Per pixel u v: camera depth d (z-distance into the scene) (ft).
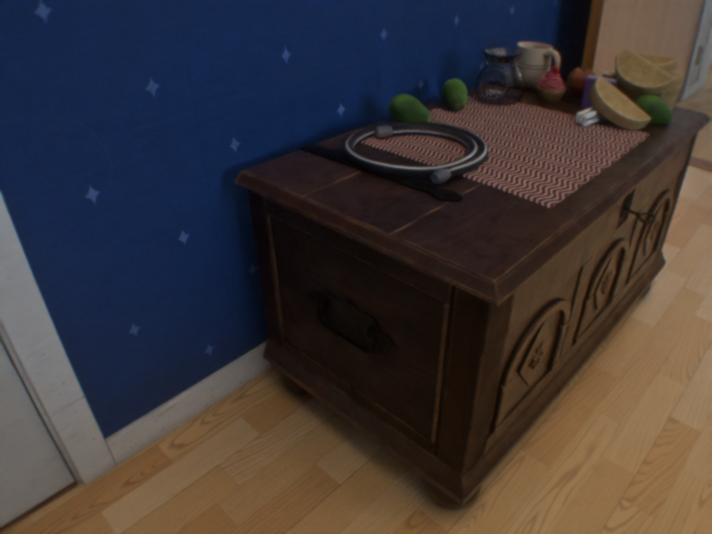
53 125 2.331
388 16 3.588
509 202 2.589
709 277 4.872
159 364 3.308
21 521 2.949
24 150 2.278
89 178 2.551
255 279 3.640
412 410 2.820
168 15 2.517
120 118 2.550
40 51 2.168
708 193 6.390
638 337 4.203
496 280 2.049
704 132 8.291
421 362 2.593
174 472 3.264
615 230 3.073
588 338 3.594
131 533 2.911
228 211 3.256
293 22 3.060
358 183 2.810
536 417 3.164
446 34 4.109
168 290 3.152
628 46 5.451
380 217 2.491
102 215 2.674
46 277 2.574
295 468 3.285
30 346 2.595
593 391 3.741
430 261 2.201
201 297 3.356
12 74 2.122
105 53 2.374
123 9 2.352
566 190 2.686
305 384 3.450
